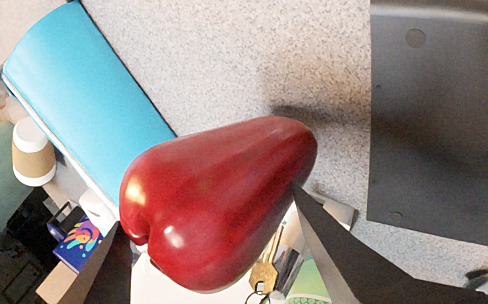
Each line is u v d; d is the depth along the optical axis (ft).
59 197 2.047
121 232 0.425
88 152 0.778
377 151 0.544
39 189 16.658
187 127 0.836
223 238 0.348
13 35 0.978
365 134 0.598
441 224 0.577
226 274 0.362
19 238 22.304
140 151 0.814
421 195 0.557
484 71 0.372
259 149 0.412
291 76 0.592
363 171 0.658
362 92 0.545
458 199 0.521
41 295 2.074
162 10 0.624
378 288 0.262
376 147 0.539
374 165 0.566
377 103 0.486
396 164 0.541
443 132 0.459
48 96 0.707
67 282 2.133
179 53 0.681
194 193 0.347
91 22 0.726
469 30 0.351
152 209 0.340
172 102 0.799
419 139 0.488
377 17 0.402
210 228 0.341
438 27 0.370
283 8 0.511
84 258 1.512
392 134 0.508
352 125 0.599
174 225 0.333
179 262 0.338
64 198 1.985
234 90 0.679
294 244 0.696
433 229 0.595
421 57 0.407
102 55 0.745
